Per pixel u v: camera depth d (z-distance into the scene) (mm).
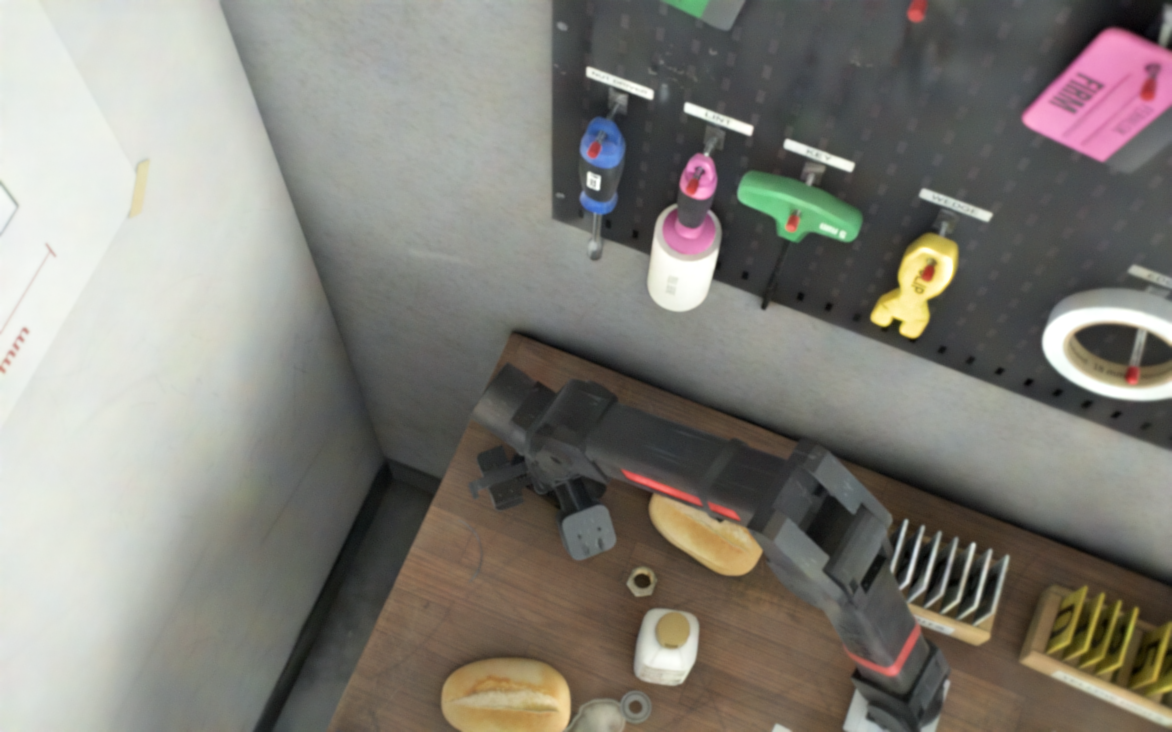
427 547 1486
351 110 1269
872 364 1319
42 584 1272
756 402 1513
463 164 1278
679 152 1080
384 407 2093
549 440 1229
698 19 949
